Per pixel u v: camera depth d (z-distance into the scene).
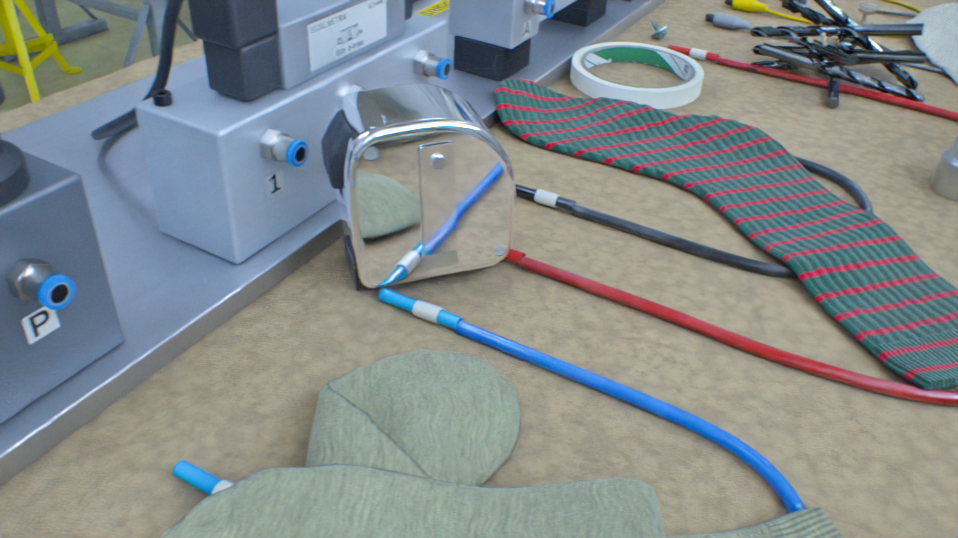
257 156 0.358
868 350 0.362
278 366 0.336
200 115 0.346
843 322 0.371
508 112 0.522
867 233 0.423
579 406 0.325
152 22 2.578
